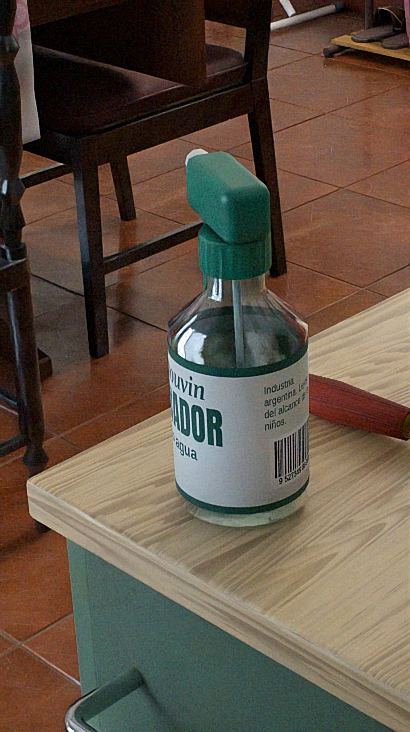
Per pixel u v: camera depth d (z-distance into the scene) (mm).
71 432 2453
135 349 2710
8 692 1880
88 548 778
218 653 744
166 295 2909
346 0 4753
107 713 846
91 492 786
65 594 2059
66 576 2096
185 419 730
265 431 721
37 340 2757
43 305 2892
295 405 727
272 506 742
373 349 918
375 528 746
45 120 2530
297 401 727
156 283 2960
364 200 3310
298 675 702
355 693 659
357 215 3235
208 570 720
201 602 720
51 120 2517
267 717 733
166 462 810
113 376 2621
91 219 2565
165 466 806
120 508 771
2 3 1811
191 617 750
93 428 2462
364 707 658
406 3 4065
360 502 768
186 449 738
